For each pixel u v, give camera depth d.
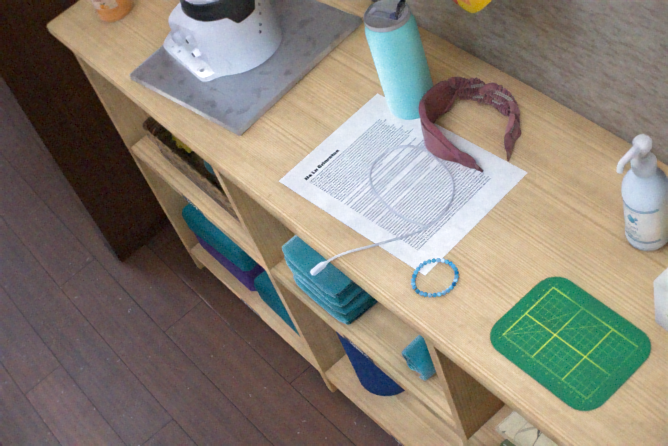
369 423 2.193
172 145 2.219
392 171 1.517
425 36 1.688
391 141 1.556
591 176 1.419
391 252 1.424
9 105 3.072
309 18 1.772
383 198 1.489
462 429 1.593
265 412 2.275
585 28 1.348
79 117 2.363
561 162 1.448
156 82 1.769
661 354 1.219
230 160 1.618
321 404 2.253
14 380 2.510
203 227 2.357
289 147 1.603
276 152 1.603
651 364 1.214
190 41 1.710
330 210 1.500
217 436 2.265
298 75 1.687
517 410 1.237
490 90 1.544
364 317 1.819
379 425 2.109
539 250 1.363
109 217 2.563
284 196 1.541
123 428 2.339
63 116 2.333
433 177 1.490
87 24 1.966
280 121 1.645
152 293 2.577
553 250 1.358
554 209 1.400
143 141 2.262
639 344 1.233
